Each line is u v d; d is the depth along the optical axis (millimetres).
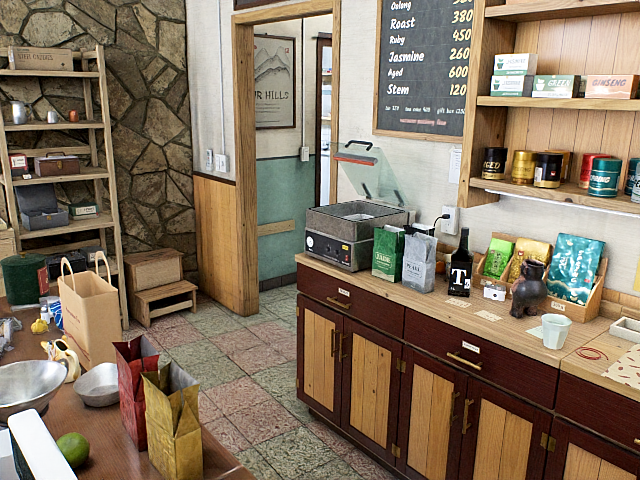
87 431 1229
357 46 2654
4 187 3437
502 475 1843
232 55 3527
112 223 3542
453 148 2307
